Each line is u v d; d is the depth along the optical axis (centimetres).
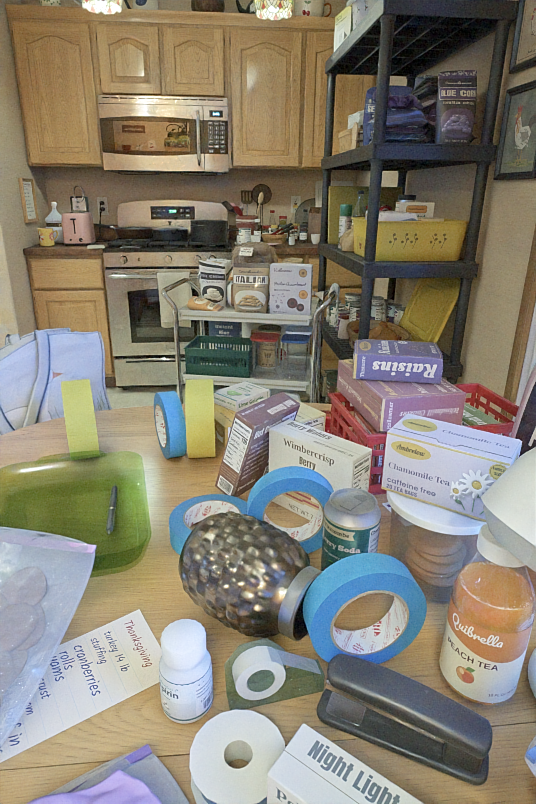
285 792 35.7
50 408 116.6
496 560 44.6
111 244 307.8
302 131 323.9
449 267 196.7
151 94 307.2
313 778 36.1
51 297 315.2
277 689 49.2
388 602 61.7
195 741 43.4
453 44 209.4
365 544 58.7
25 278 306.9
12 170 290.9
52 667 52.8
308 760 37.3
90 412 87.3
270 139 322.0
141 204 350.5
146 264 309.1
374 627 54.7
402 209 217.8
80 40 293.8
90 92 303.5
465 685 48.6
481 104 196.0
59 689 50.4
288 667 53.1
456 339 208.9
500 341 187.8
